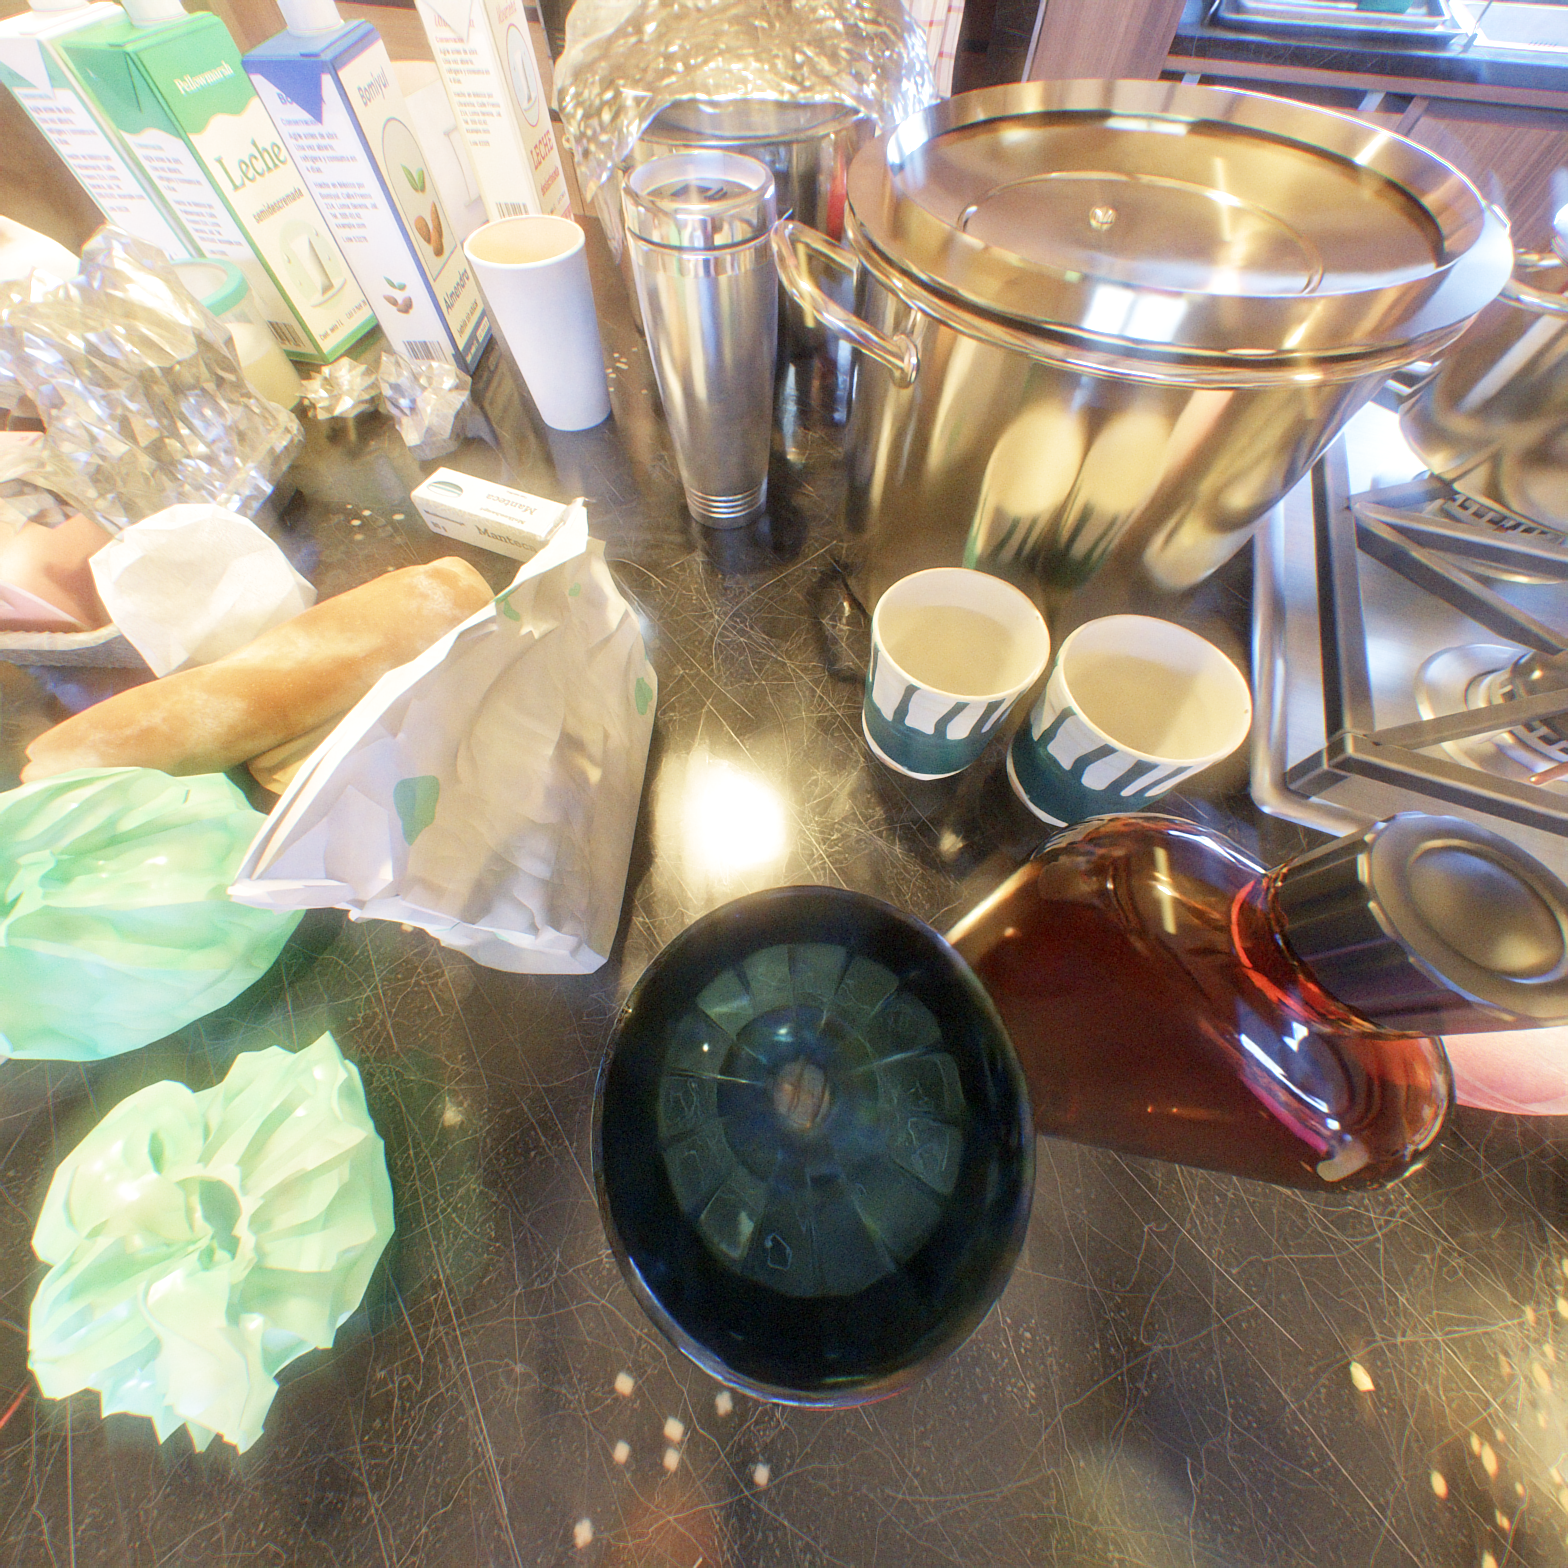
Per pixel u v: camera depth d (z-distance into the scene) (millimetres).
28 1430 208
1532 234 1153
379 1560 193
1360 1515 196
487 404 519
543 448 487
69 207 1957
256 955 262
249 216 463
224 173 442
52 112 430
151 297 340
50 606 329
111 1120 188
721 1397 211
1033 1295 224
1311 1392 211
